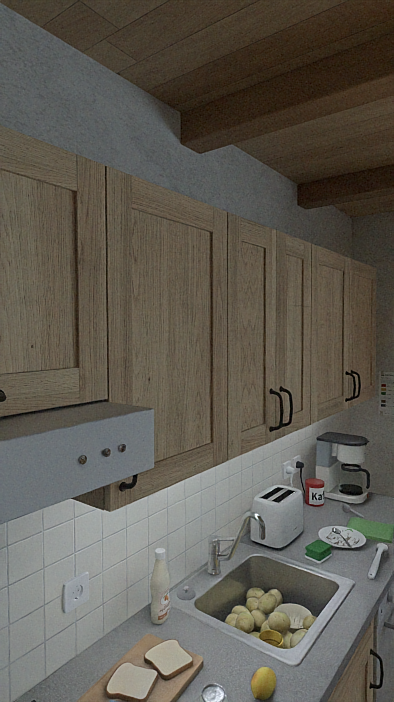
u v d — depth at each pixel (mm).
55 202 813
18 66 1098
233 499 1923
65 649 1234
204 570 1705
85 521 1281
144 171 1458
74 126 1234
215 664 1231
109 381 916
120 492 946
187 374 1136
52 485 659
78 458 697
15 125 1095
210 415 1221
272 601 1637
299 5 1071
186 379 1133
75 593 1257
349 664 1422
